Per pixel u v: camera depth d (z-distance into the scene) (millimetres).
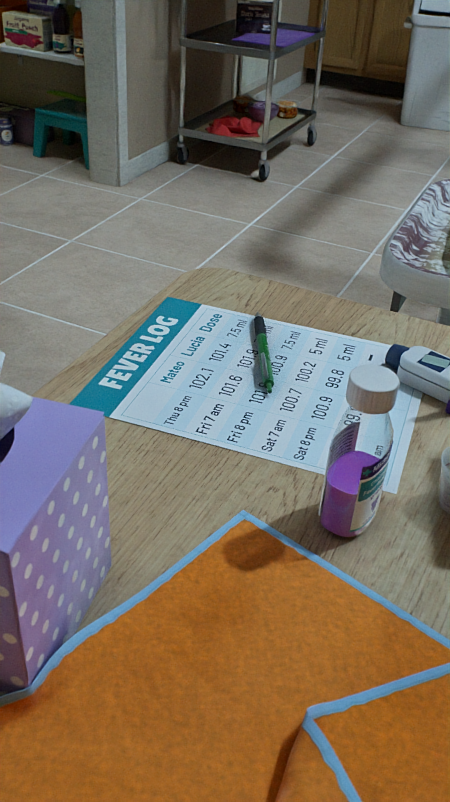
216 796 390
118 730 417
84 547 453
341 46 4482
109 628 467
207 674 448
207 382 694
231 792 392
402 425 656
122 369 704
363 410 489
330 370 720
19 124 3484
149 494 571
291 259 2673
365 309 823
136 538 534
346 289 2509
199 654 459
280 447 623
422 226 938
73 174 3244
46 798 385
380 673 454
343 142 3798
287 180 3317
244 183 3260
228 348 744
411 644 472
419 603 500
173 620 478
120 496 568
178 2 3168
